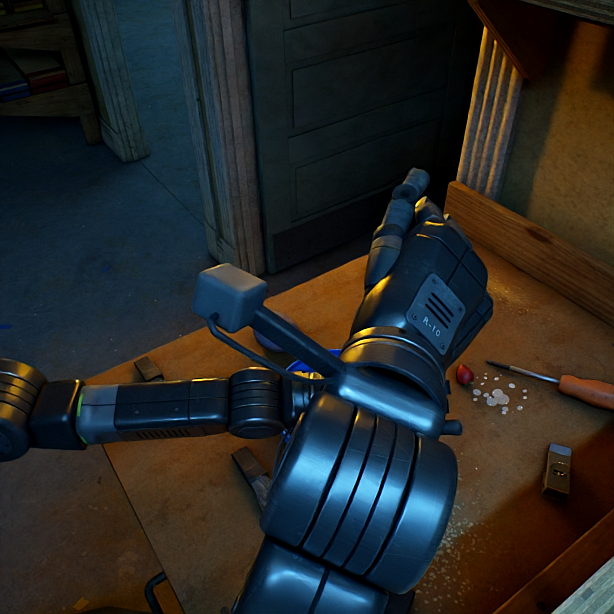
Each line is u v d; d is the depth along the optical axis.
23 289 2.353
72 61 3.012
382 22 1.970
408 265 0.337
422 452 0.240
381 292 0.327
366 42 1.987
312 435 0.234
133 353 2.064
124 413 0.656
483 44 0.907
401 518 0.224
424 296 0.326
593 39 0.775
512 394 0.786
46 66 2.992
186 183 2.967
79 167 3.123
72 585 1.459
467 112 2.682
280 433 0.676
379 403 0.278
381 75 2.101
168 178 3.010
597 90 0.800
